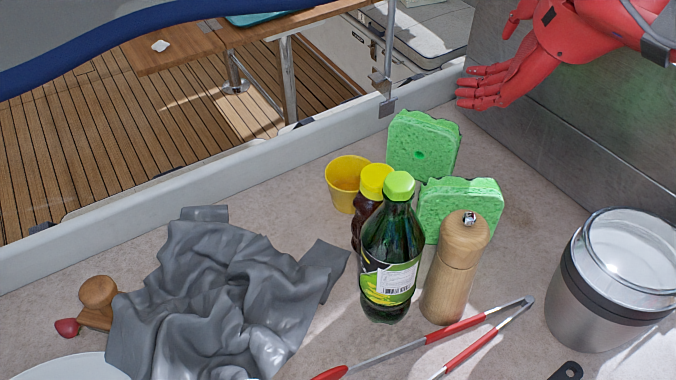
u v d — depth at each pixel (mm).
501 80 584
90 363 504
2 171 2008
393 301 486
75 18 466
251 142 1421
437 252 475
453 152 633
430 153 656
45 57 457
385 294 476
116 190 1923
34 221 1818
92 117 2250
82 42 482
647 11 303
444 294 496
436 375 492
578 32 424
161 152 2075
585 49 436
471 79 621
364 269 470
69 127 2201
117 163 2032
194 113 2260
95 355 507
